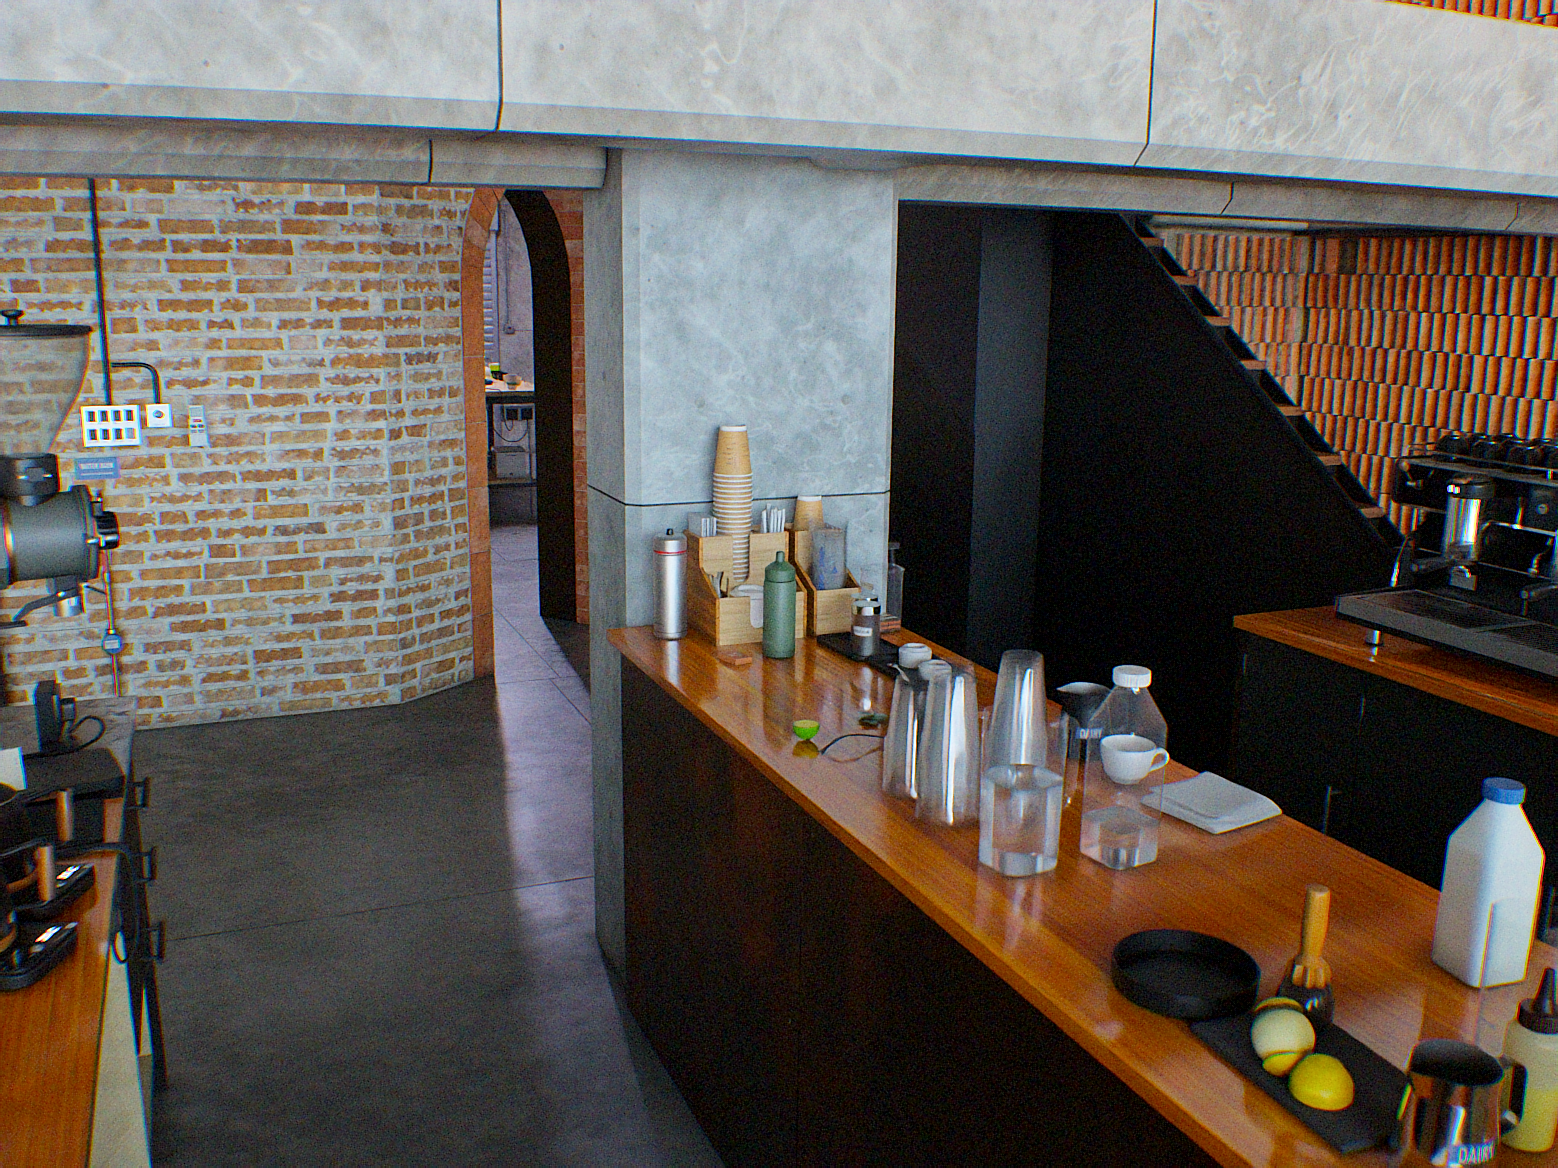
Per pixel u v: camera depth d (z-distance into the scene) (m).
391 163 2.895
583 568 7.028
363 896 3.927
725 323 3.109
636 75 2.235
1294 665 3.436
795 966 2.308
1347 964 1.613
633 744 3.112
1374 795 3.220
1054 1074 1.589
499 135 2.285
